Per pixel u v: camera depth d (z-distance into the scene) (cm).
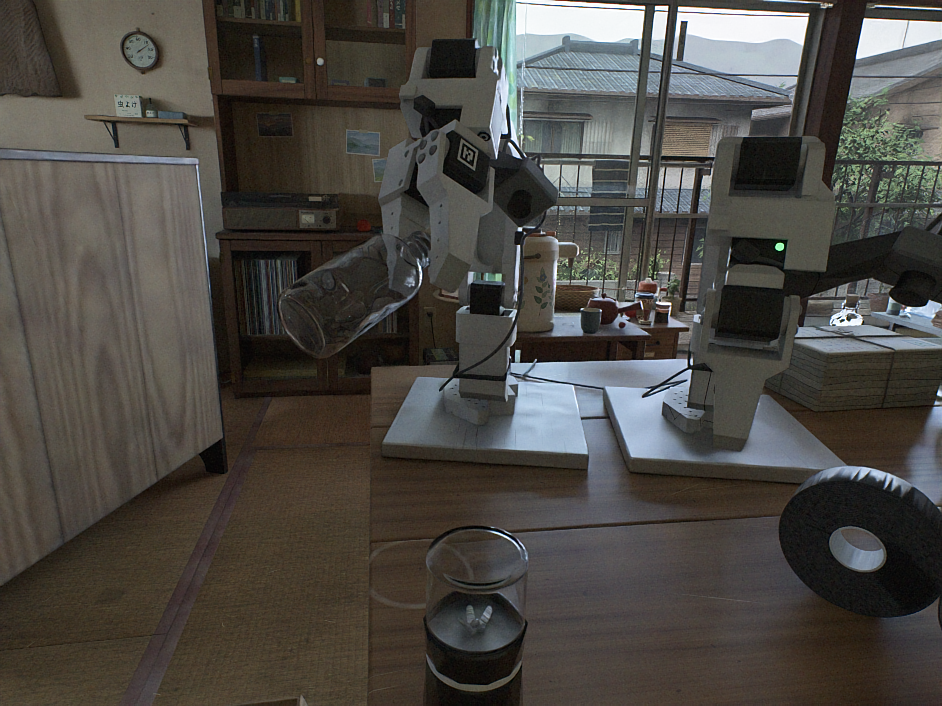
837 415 67.8
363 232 249.7
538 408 63.3
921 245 29.9
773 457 53.6
